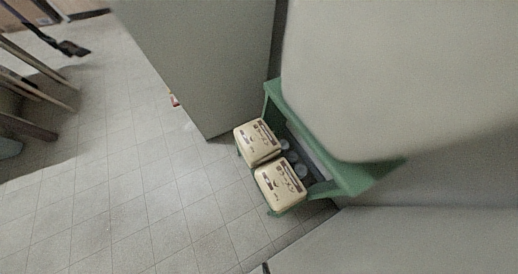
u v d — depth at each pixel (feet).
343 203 1.704
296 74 0.731
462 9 0.252
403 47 0.338
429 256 0.582
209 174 2.050
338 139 0.670
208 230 1.729
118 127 2.420
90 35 3.776
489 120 0.285
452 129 0.332
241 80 1.548
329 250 0.988
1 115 1.806
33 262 1.580
